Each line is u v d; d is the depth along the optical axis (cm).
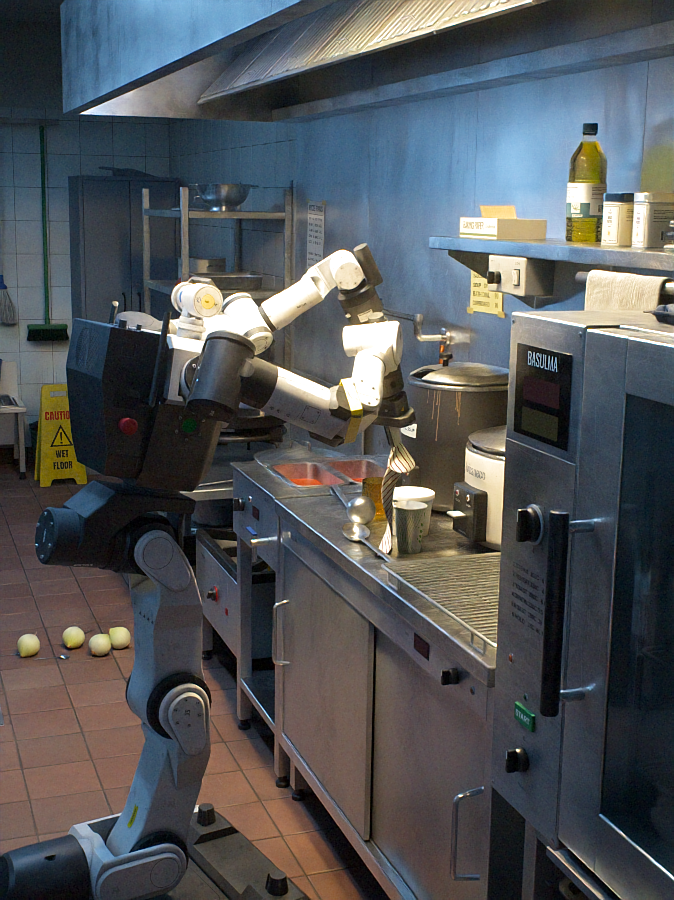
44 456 723.0
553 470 182.0
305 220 530.7
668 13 278.9
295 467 379.2
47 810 341.3
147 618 253.4
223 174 656.7
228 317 278.3
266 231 587.8
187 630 256.1
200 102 507.7
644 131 290.3
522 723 194.4
